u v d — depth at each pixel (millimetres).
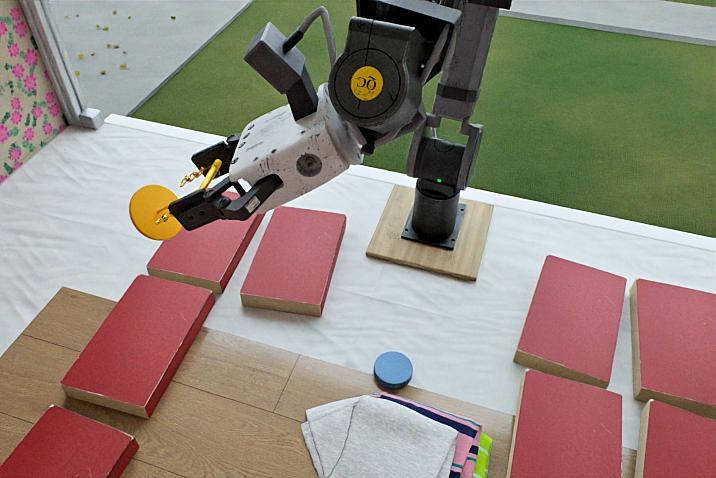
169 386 709
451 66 749
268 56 456
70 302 798
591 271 808
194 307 760
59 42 988
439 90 763
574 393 675
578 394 674
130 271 839
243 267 845
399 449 618
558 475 608
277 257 823
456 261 842
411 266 845
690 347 721
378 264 850
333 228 865
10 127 967
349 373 722
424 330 769
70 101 1047
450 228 861
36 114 1014
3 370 723
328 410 678
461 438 632
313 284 789
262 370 725
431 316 785
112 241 881
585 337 731
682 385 684
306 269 808
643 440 645
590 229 903
